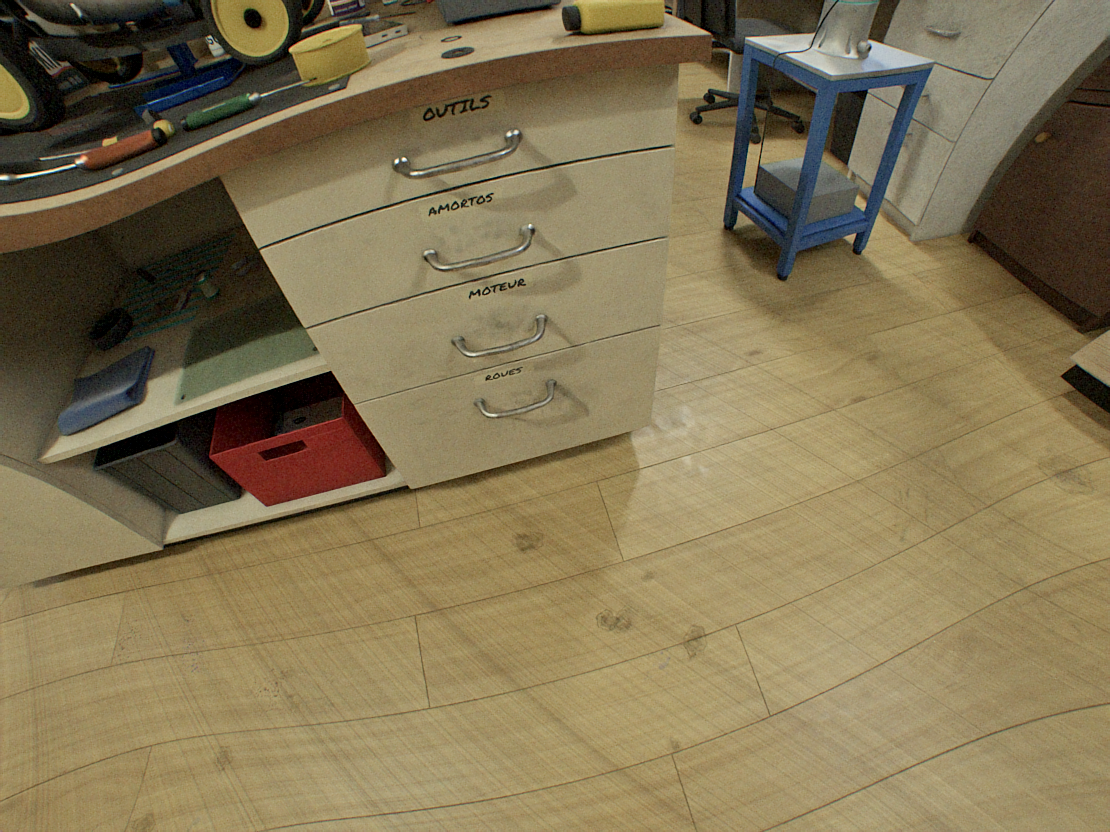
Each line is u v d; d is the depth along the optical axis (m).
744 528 1.008
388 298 0.648
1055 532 0.885
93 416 0.714
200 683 0.888
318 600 0.998
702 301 1.404
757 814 0.686
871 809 0.662
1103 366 0.982
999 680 0.743
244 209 0.488
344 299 0.629
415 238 0.588
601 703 0.841
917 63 0.954
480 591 0.989
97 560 0.960
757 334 1.313
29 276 0.764
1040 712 0.710
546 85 0.476
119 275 1.008
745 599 0.922
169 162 0.398
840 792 0.684
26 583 1.059
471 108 0.478
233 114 0.440
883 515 0.978
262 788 0.762
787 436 1.123
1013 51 1.010
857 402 1.155
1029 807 0.648
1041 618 0.792
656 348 0.870
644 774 0.756
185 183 0.412
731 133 2.032
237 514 1.022
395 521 1.097
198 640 0.948
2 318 0.706
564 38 0.440
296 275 0.578
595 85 0.487
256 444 0.859
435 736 0.824
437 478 1.025
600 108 0.510
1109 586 0.814
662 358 1.294
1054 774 0.668
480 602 0.976
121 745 0.817
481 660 0.907
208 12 0.432
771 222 1.388
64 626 0.979
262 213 0.500
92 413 0.712
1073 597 0.807
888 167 1.200
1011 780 0.665
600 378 0.898
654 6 0.422
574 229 0.637
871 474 1.039
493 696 0.864
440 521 1.088
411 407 0.832
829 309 1.346
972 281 1.378
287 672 0.905
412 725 0.838
